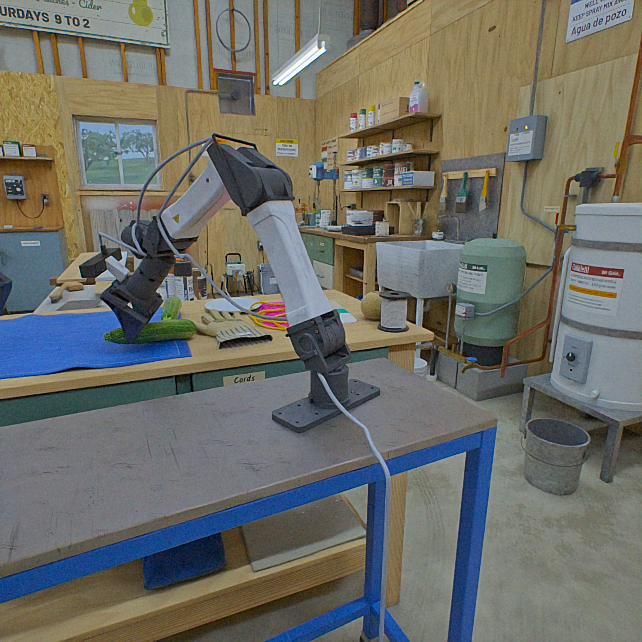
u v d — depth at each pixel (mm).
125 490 519
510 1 2748
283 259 694
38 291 4618
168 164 5200
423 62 3589
